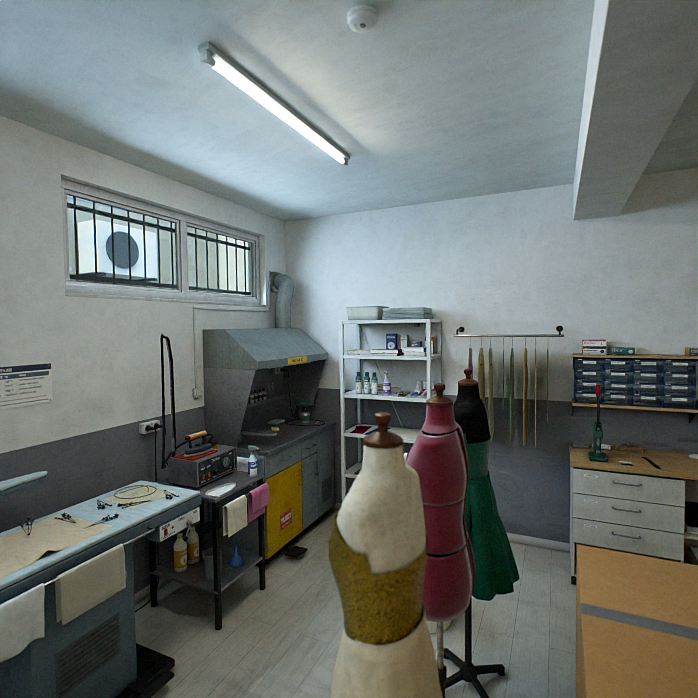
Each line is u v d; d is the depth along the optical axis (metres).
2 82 1.902
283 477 3.458
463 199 3.741
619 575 1.561
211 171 3.025
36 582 1.690
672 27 1.183
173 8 1.477
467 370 2.143
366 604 0.988
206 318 3.495
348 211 4.129
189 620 2.742
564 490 3.504
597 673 1.125
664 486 2.771
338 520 1.014
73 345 2.533
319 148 2.658
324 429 4.020
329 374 4.349
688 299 3.117
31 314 2.329
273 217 4.314
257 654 2.450
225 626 2.683
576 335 3.424
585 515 2.965
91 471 2.634
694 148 2.728
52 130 2.368
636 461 2.963
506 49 1.722
